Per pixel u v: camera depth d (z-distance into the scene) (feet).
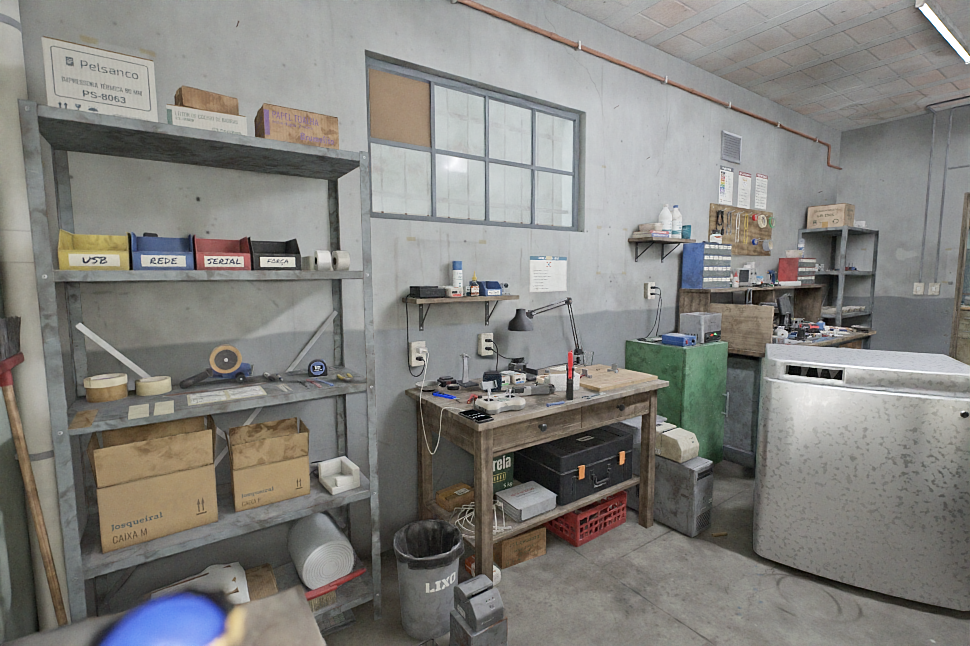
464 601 5.148
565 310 9.238
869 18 9.055
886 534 6.077
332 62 6.314
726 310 10.187
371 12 6.563
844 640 5.523
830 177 16.118
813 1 8.478
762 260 13.769
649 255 10.646
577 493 7.282
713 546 7.441
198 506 4.874
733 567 6.906
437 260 7.489
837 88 12.482
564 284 9.163
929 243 14.617
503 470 7.589
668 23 9.197
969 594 5.798
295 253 5.353
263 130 5.052
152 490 4.618
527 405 6.384
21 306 4.492
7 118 4.341
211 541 4.751
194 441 4.763
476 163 13.513
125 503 4.496
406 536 6.024
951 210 14.163
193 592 0.854
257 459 5.243
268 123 5.017
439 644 5.496
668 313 11.253
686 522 7.711
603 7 8.633
